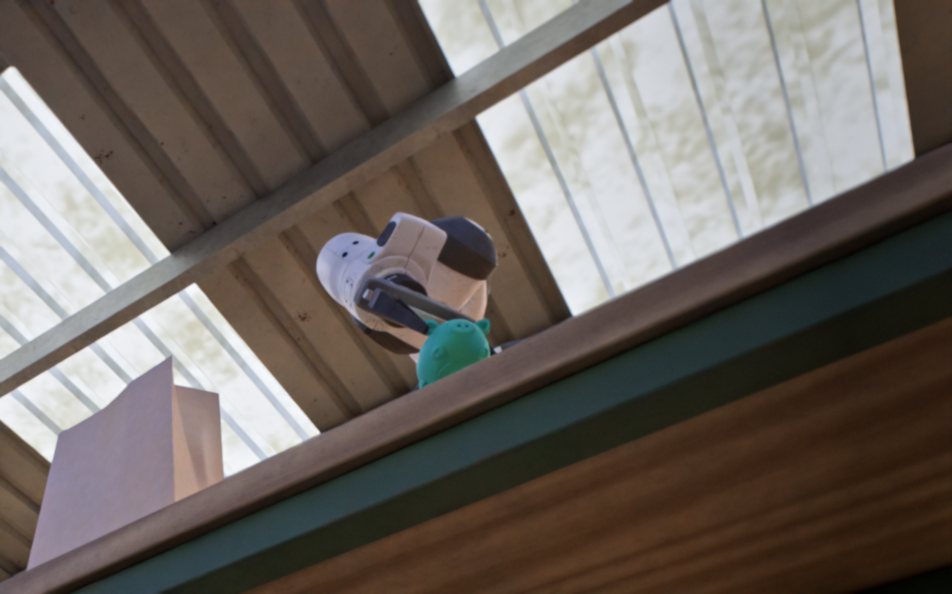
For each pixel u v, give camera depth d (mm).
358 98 2471
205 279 2887
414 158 2564
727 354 483
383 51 2349
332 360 3119
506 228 2742
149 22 2340
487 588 731
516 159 2558
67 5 2287
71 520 975
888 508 655
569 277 2843
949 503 651
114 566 695
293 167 2595
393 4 2287
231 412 3355
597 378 526
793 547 692
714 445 596
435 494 567
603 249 2799
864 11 2272
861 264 465
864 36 2306
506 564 703
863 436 591
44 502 1043
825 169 2570
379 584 723
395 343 1063
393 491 572
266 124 2503
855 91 2390
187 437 1008
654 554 696
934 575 717
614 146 2521
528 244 2793
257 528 629
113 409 1062
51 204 2710
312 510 606
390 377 3207
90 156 2588
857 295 457
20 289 2937
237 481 655
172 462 909
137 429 985
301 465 623
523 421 541
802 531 676
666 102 2426
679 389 497
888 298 449
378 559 694
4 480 3661
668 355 505
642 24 2282
